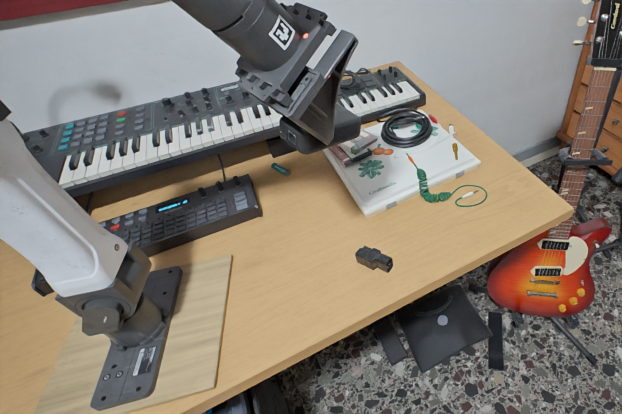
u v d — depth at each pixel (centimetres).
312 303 57.8
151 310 51.7
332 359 124.4
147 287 58.6
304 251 65.2
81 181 67.2
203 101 84.7
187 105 83.3
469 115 158.3
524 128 182.9
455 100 149.2
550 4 144.8
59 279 40.8
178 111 79.7
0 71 79.2
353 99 95.6
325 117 39.4
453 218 69.8
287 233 68.3
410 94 96.6
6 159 33.3
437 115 95.7
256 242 67.0
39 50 80.3
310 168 81.7
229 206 69.9
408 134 84.5
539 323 131.5
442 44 130.7
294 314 56.5
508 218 69.4
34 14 75.2
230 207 69.7
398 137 80.7
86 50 84.2
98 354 52.0
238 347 53.1
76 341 53.5
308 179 79.0
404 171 75.2
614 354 123.0
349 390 117.3
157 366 49.9
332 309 57.0
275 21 31.2
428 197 72.0
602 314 133.2
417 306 132.4
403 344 127.4
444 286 143.4
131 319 48.8
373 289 59.3
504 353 124.2
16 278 62.8
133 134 76.1
